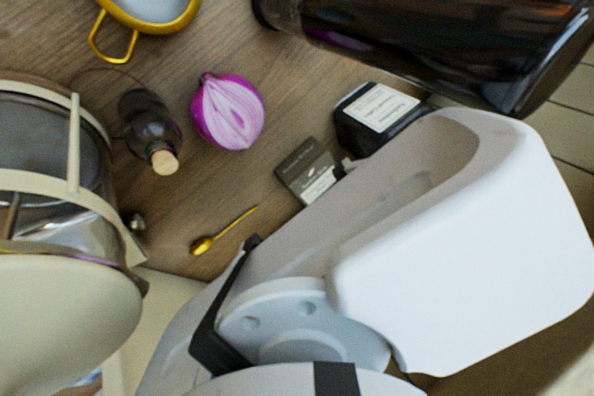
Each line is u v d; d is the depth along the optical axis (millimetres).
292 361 80
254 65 256
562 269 57
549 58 79
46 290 81
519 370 159
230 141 235
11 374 83
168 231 327
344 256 61
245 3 218
